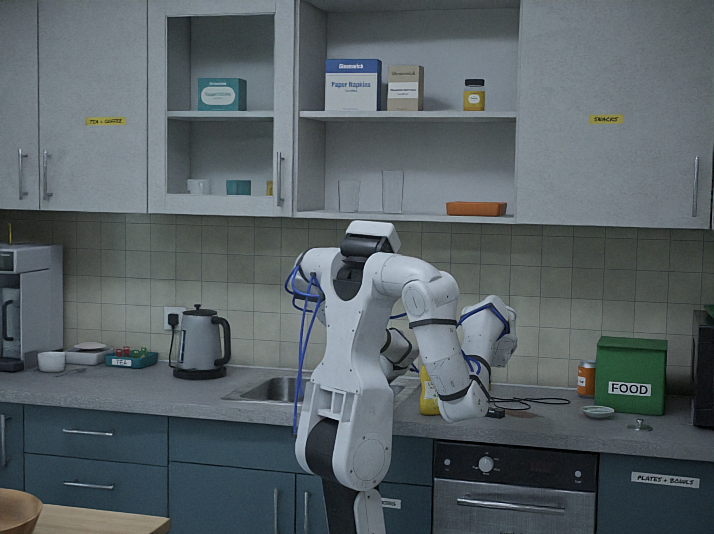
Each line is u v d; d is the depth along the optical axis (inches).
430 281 94.37
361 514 101.41
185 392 129.46
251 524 123.67
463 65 135.31
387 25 137.55
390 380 128.73
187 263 148.32
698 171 115.33
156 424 125.94
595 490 112.16
